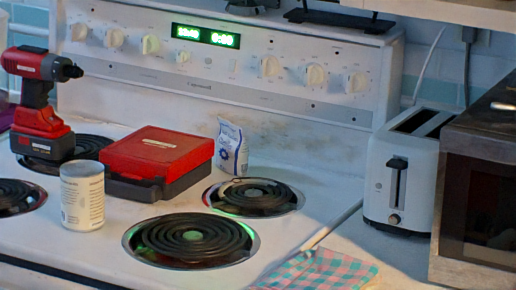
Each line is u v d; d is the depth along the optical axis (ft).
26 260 7.851
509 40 8.201
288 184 8.618
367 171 7.924
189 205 8.288
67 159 8.823
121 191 8.303
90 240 7.795
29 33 9.833
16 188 8.344
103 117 9.558
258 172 8.802
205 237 8.088
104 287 7.566
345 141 8.712
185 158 8.382
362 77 8.448
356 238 7.898
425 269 7.548
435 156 7.675
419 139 7.838
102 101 9.514
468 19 7.108
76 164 7.941
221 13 8.650
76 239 7.803
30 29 9.817
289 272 7.368
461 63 8.357
